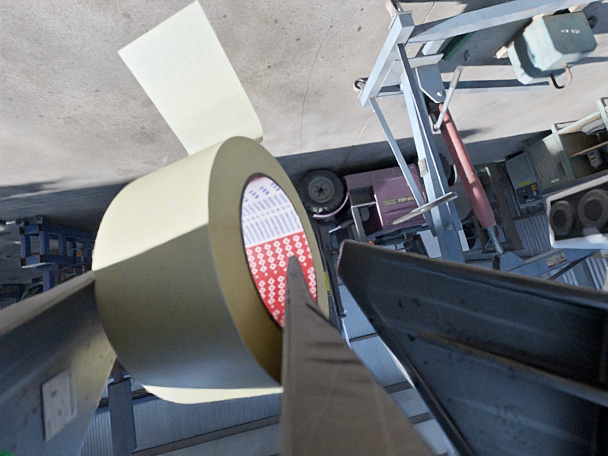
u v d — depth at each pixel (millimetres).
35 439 63
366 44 1675
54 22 1186
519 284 74
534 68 1769
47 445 66
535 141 4461
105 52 1373
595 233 110
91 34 1270
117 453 3086
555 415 75
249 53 1561
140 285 73
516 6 1416
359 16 1470
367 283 92
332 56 1714
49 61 1358
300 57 1668
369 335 8225
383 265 92
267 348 76
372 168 4094
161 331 72
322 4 1359
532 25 1726
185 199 74
